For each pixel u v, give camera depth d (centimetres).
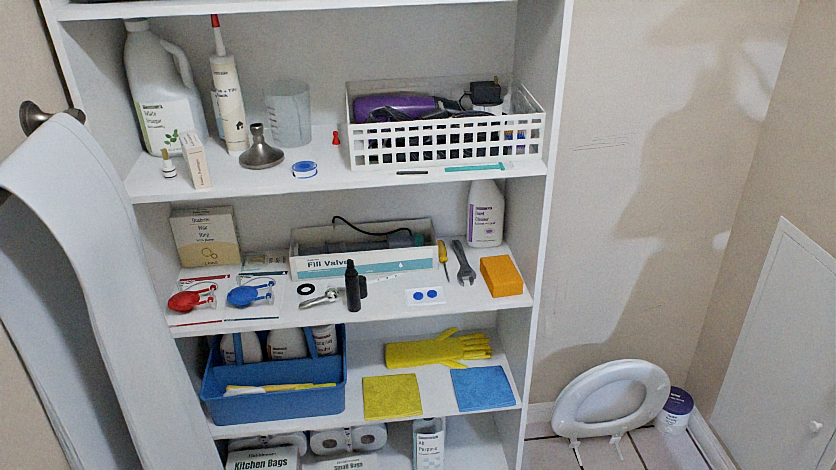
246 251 165.9
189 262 159.4
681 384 215.6
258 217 160.8
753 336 173.9
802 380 155.5
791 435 161.2
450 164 128.5
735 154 168.0
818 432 151.3
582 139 160.2
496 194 157.2
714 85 156.3
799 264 153.3
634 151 163.9
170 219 152.3
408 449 194.9
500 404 162.8
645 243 180.7
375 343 185.6
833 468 148.1
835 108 139.0
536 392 209.3
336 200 160.8
